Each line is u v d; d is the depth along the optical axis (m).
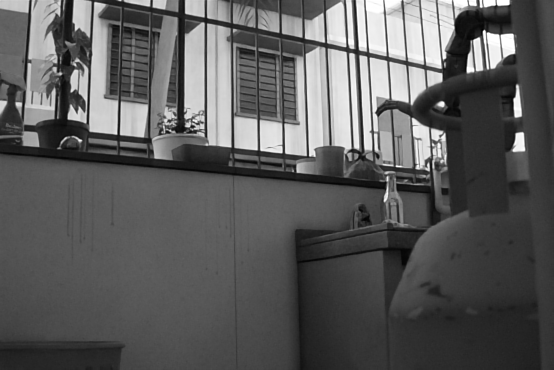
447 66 2.268
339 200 2.578
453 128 0.928
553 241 0.547
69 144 2.137
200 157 2.325
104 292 2.082
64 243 2.045
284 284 2.403
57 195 2.057
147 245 2.176
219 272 2.287
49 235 2.026
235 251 2.329
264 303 2.352
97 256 2.090
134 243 2.156
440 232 0.768
